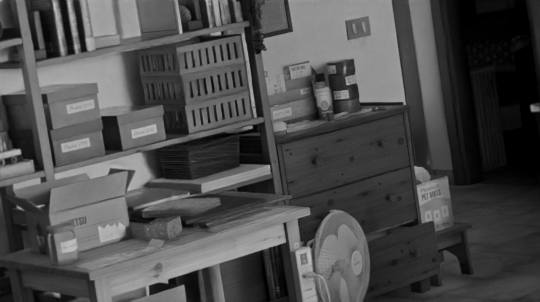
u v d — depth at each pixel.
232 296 5.190
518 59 9.266
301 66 5.704
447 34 7.760
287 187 5.371
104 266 4.190
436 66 7.867
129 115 4.921
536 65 6.752
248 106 5.215
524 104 9.301
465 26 10.315
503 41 9.377
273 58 5.694
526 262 6.031
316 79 5.628
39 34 4.765
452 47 7.762
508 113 10.278
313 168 5.441
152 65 5.153
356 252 5.011
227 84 5.301
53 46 4.788
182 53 5.040
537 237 6.439
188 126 5.066
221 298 5.006
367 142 5.599
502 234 6.599
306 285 4.614
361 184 5.584
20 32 4.660
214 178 5.144
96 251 4.423
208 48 5.105
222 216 4.639
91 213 4.475
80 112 4.818
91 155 4.843
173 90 5.415
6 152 4.724
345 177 5.535
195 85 5.075
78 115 4.813
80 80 5.177
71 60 4.771
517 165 8.236
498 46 9.401
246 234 4.525
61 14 4.766
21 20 4.657
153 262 4.320
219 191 5.134
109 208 4.506
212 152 5.232
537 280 5.722
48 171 4.723
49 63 4.722
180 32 5.022
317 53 5.827
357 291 5.016
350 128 5.547
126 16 5.288
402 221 5.714
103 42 4.958
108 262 4.226
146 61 5.177
